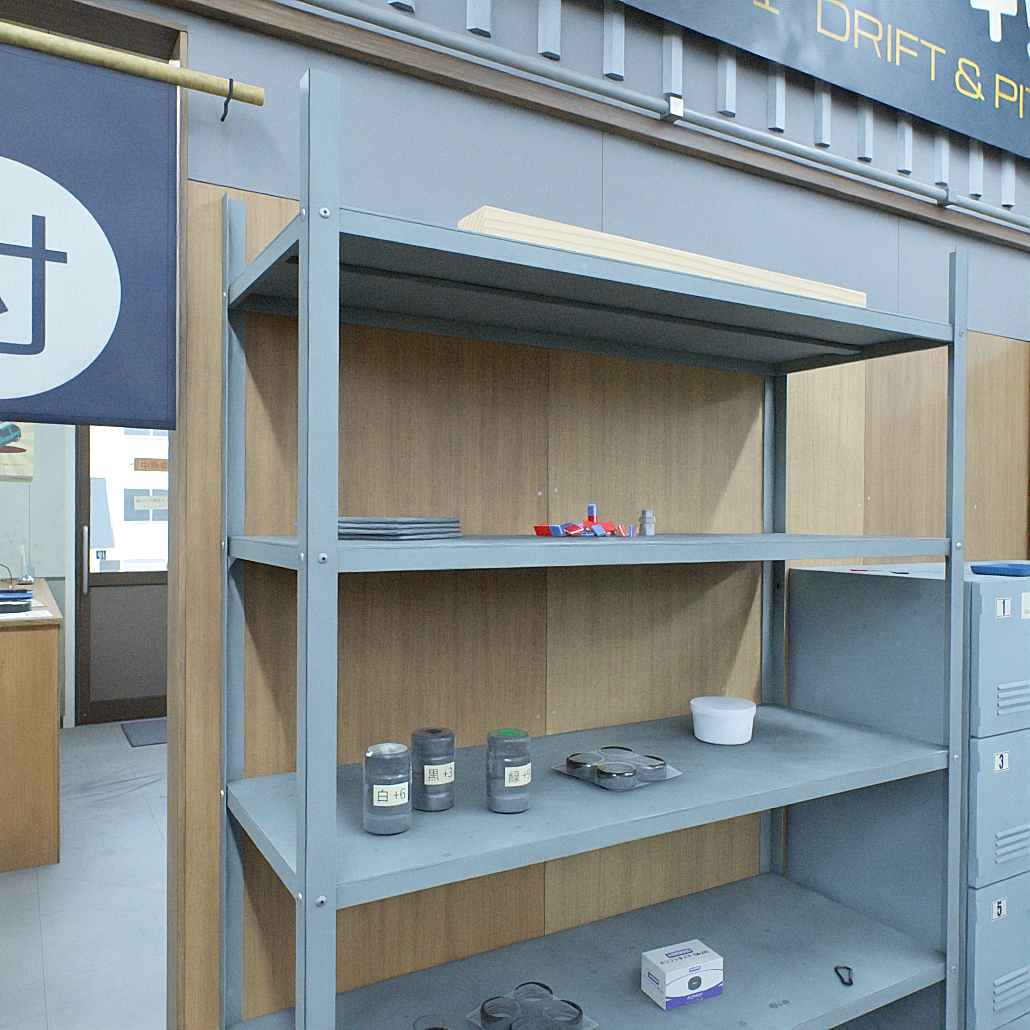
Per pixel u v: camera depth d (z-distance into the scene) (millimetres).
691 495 1809
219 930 1334
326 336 946
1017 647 1637
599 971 1499
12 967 2477
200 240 1306
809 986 1456
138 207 1220
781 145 1853
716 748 1539
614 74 1681
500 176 1567
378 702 1461
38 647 3176
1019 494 2424
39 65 1156
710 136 1783
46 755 3194
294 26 1344
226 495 1294
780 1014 1373
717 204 1835
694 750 1525
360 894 979
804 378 1977
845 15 1964
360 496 1440
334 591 955
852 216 2053
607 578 1701
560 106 1595
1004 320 2376
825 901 1779
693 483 1811
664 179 1761
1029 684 1652
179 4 1274
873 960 1543
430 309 1425
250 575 1350
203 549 1314
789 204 1945
